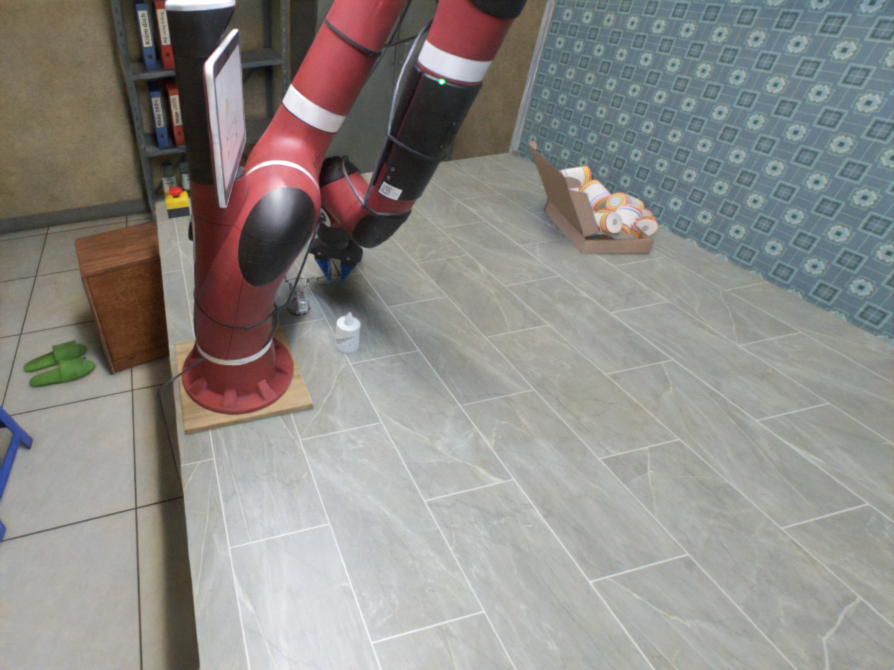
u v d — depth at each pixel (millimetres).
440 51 591
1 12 2436
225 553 639
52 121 2768
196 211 680
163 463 1604
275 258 665
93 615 1243
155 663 1151
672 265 1112
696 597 566
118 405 1824
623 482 687
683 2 1115
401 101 662
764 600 559
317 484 713
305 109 755
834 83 890
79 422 1768
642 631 542
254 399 825
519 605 570
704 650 524
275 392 835
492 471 714
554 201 1277
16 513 1488
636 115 1268
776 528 624
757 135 1018
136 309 1849
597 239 1154
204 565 628
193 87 577
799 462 696
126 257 1765
